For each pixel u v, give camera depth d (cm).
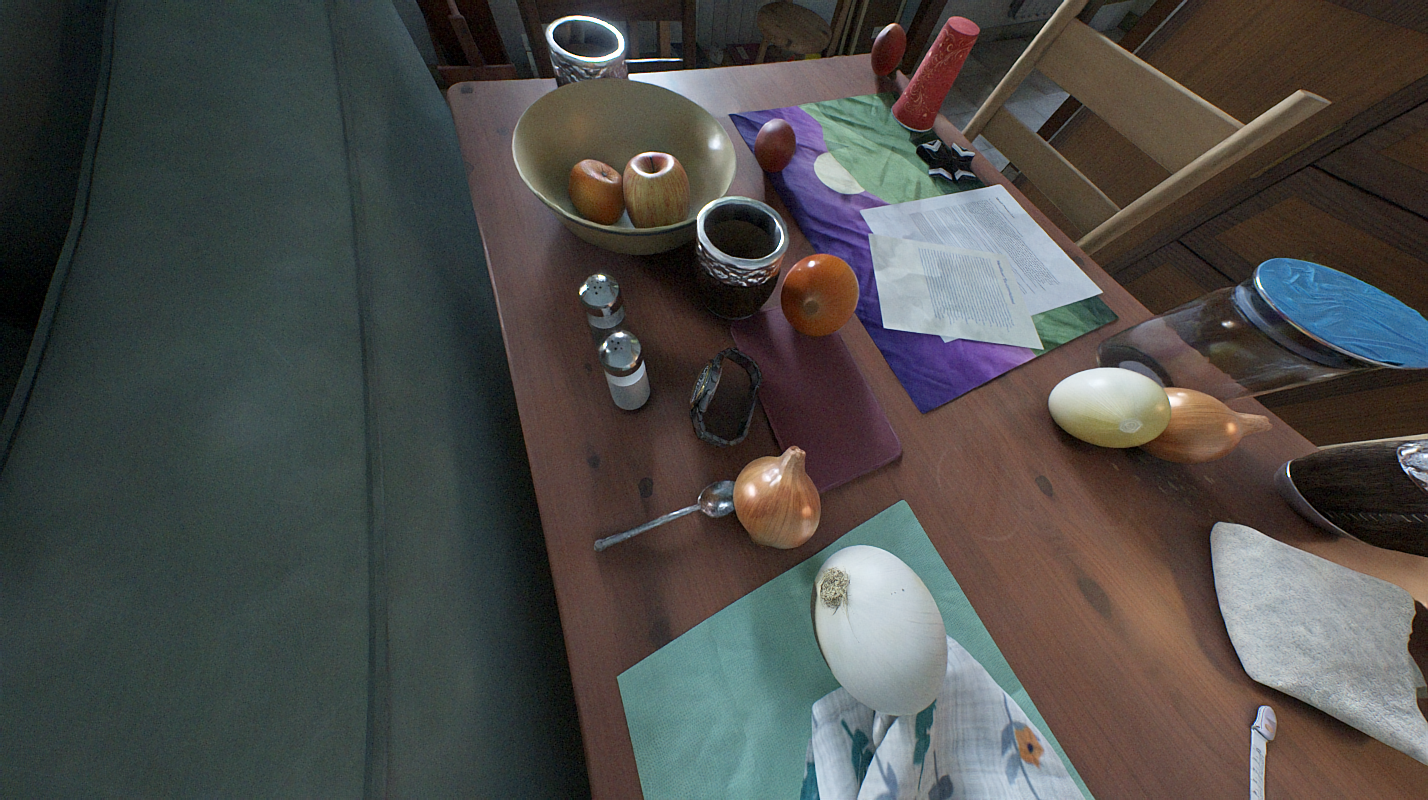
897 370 37.8
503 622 30.3
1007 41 275.4
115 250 26.4
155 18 35.7
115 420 22.1
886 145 56.2
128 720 17.5
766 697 24.2
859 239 45.8
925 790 22.0
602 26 41.4
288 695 18.4
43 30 36.1
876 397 35.7
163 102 32.0
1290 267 33.5
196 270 26.4
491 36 139.1
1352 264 100.3
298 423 23.4
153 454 21.6
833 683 25.2
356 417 25.0
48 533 19.8
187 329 24.6
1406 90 91.6
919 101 56.4
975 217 51.4
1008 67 257.0
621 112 41.6
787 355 36.2
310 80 36.7
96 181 29.1
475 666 25.4
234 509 21.0
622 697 23.1
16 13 35.0
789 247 43.4
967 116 220.7
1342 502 34.7
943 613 28.2
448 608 24.5
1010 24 267.7
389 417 26.4
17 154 31.3
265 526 20.8
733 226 34.7
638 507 28.1
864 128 57.4
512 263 36.2
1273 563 31.5
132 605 19.0
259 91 34.2
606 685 23.3
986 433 36.2
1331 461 35.7
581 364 32.6
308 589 20.2
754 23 178.5
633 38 155.2
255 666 18.6
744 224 34.5
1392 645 30.6
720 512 28.2
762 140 43.2
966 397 37.7
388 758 19.2
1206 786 26.7
